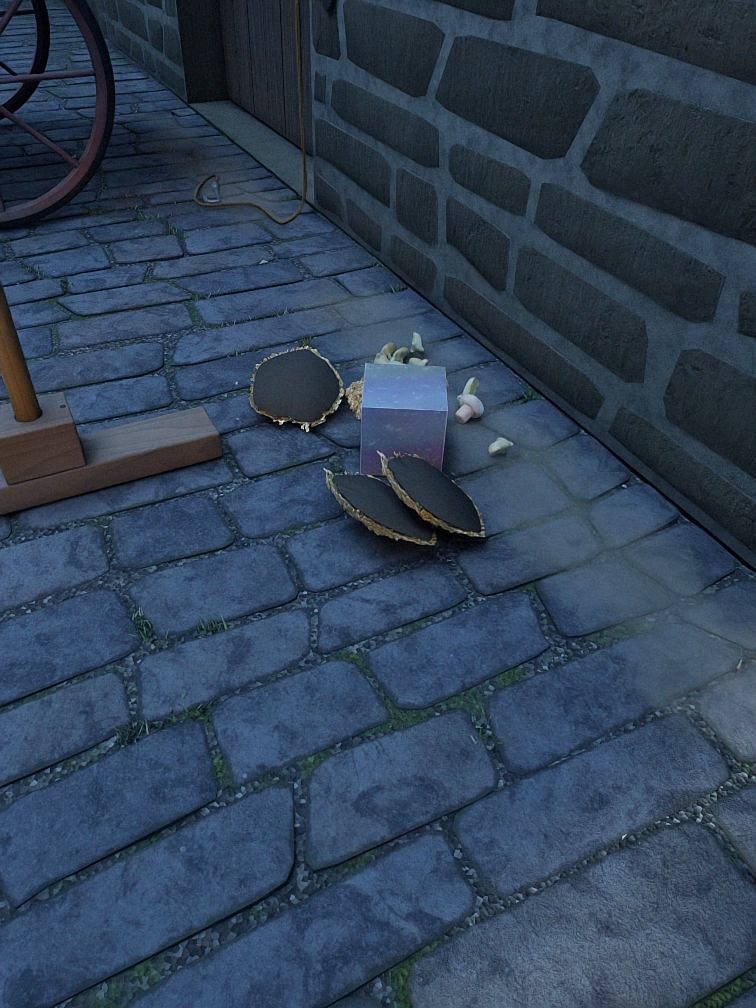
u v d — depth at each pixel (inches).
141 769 25.59
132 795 24.87
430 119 46.52
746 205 28.83
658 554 34.26
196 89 92.18
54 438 33.75
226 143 80.70
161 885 22.72
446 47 43.00
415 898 22.68
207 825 24.19
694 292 32.21
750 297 29.85
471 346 48.29
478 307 47.53
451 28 42.09
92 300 51.80
